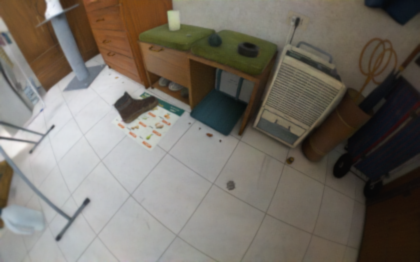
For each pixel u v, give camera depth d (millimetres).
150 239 476
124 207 552
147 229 504
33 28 606
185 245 476
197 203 602
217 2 719
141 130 842
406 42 221
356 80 540
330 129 569
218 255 453
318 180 662
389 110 371
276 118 719
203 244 484
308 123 620
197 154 764
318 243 439
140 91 1075
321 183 649
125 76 1215
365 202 516
